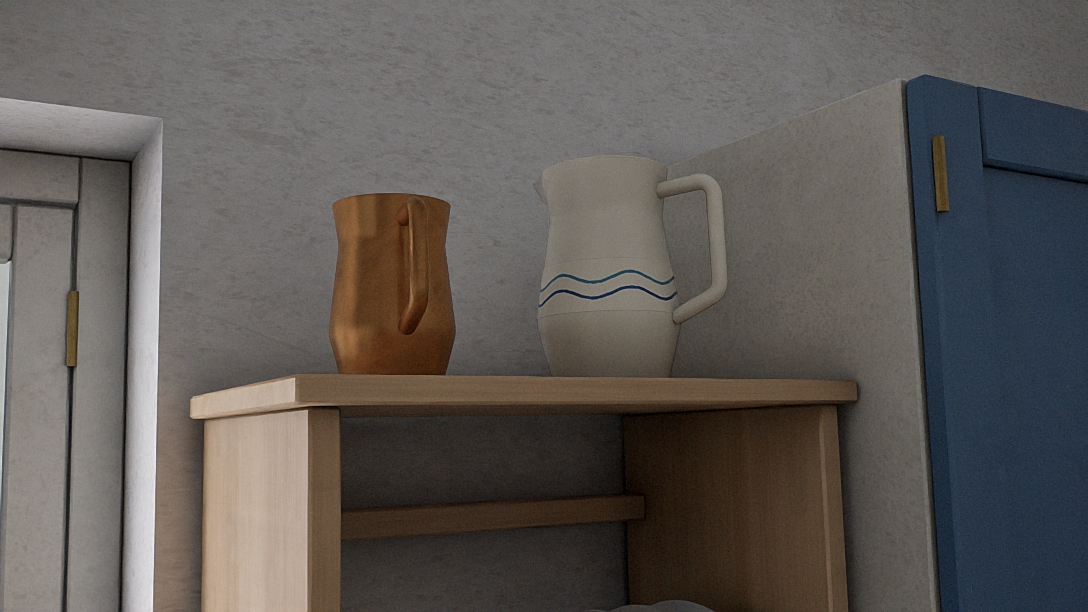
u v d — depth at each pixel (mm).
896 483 704
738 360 847
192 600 742
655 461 887
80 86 744
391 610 815
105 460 844
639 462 907
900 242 710
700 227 896
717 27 1057
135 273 846
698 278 895
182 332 760
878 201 728
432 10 895
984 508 680
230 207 788
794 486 745
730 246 861
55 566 821
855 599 731
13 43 726
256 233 796
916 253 706
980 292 704
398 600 819
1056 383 745
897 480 704
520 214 915
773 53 1093
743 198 849
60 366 839
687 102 1026
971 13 1268
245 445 649
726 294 863
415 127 874
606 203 758
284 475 577
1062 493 734
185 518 746
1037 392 733
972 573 667
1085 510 745
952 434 674
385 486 824
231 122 796
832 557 716
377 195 684
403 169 864
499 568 866
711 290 747
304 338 805
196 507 751
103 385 850
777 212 815
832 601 712
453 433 859
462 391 579
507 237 906
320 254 819
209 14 797
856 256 743
